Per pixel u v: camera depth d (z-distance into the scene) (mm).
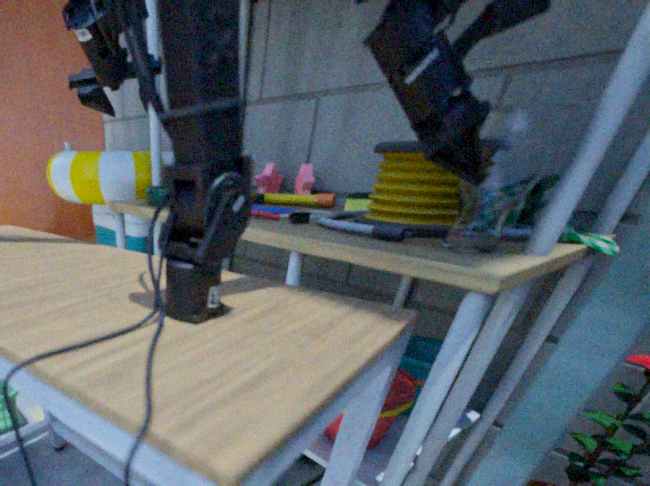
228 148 327
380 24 383
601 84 565
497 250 489
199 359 330
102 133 1701
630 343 283
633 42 359
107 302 457
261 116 1037
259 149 1077
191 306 391
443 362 473
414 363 738
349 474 558
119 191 1041
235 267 1312
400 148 537
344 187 920
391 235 533
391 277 901
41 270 583
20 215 1671
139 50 332
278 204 940
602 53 558
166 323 401
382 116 806
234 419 255
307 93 921
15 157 1561
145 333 378
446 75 394
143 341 362
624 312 280
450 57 390
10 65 1418
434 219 567
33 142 1572
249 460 221
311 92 910
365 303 460
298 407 268
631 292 274
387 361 421
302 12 866
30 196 1658
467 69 676
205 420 254
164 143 1396
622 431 670
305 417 265
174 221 386
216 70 291
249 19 961
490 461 387
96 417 292
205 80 290
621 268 274
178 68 296
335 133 895
